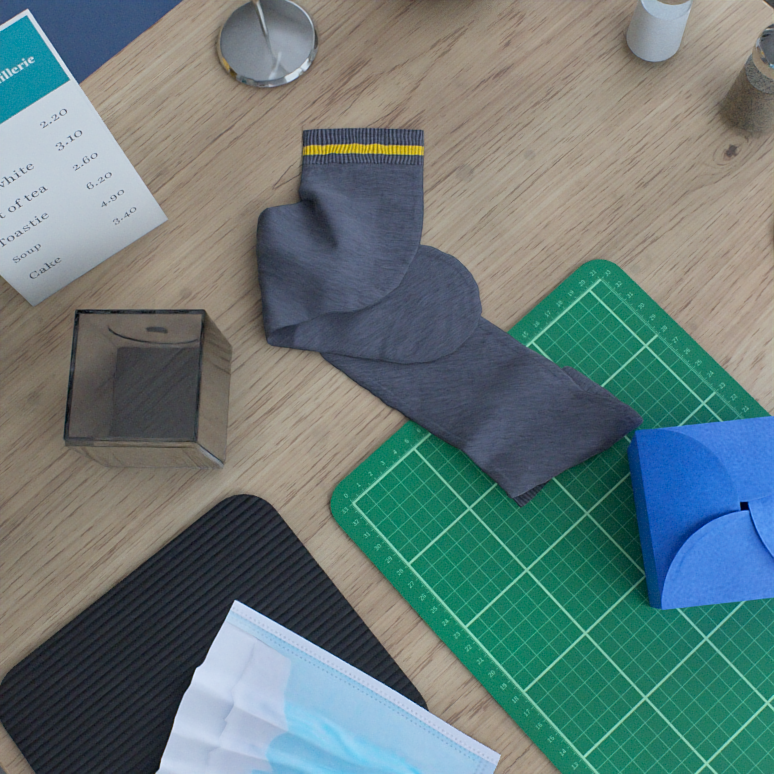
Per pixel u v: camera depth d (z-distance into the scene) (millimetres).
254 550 639
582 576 626
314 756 602
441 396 653
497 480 629
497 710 613
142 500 653
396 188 689
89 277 689
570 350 659
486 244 680
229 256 687
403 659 623
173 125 711
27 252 643
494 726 611
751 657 610
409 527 638
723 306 662
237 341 673
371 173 692
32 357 678
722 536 567
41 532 651
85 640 631
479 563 631
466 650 620
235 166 702
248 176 700
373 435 655
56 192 618
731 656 611
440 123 701
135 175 645
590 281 668
